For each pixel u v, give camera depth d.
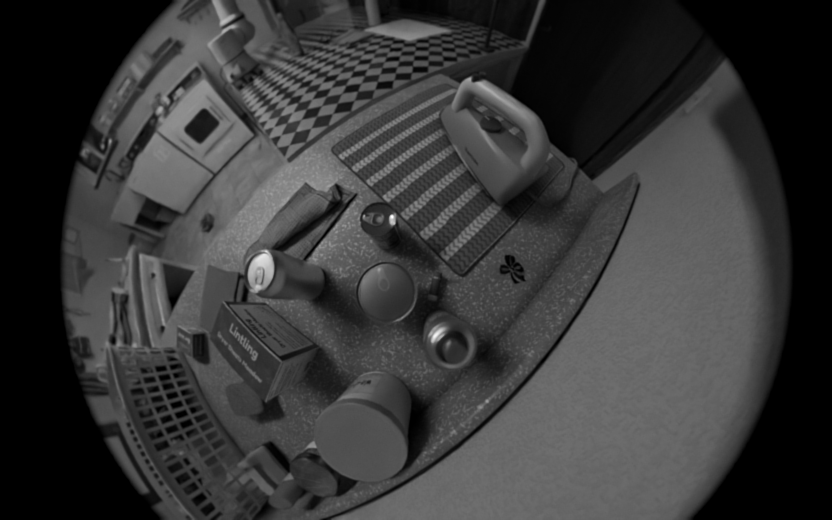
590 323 0.178
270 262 0.187
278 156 1.432
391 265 0.249
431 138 0.359
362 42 0.542
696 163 0.108
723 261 0.051
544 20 0.564
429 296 0.284
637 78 0.465
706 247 0.074
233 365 0.180
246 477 0.197
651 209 0.188
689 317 0.070
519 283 0.302
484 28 0.604
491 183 0.299
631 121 0.717
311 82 0.469
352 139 0.358
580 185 0.347
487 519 0.074
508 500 0.081
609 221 0.240
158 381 0.145
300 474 0.152
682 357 0.060
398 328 0.287
